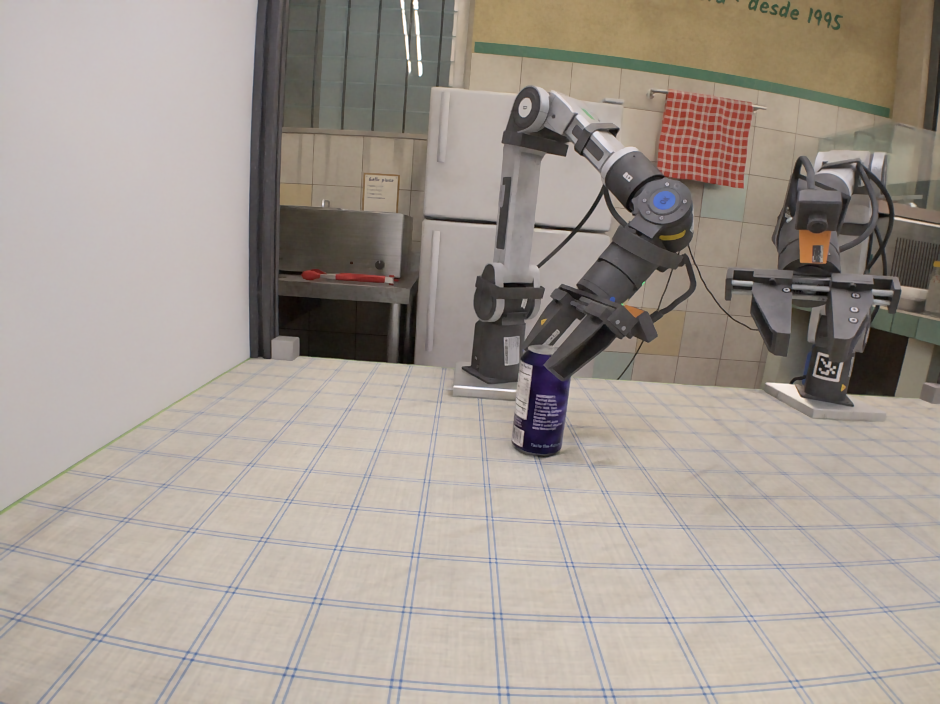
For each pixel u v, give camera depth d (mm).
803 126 1910
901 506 468
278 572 336
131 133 490
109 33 429
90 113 424
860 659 269
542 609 321
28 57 340
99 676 229
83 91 410
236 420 593
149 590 300
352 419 630
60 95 382
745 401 824
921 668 256
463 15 1860
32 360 385
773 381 2020
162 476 445
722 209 1986
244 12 703
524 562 371
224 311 757
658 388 869
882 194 628
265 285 840
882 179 601
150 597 294
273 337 873
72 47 385
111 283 486
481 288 766
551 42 1845
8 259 351
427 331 1418
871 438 671
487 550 384
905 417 778
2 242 343
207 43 614
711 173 1864
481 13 1820
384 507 434
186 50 569
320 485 462
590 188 1392
